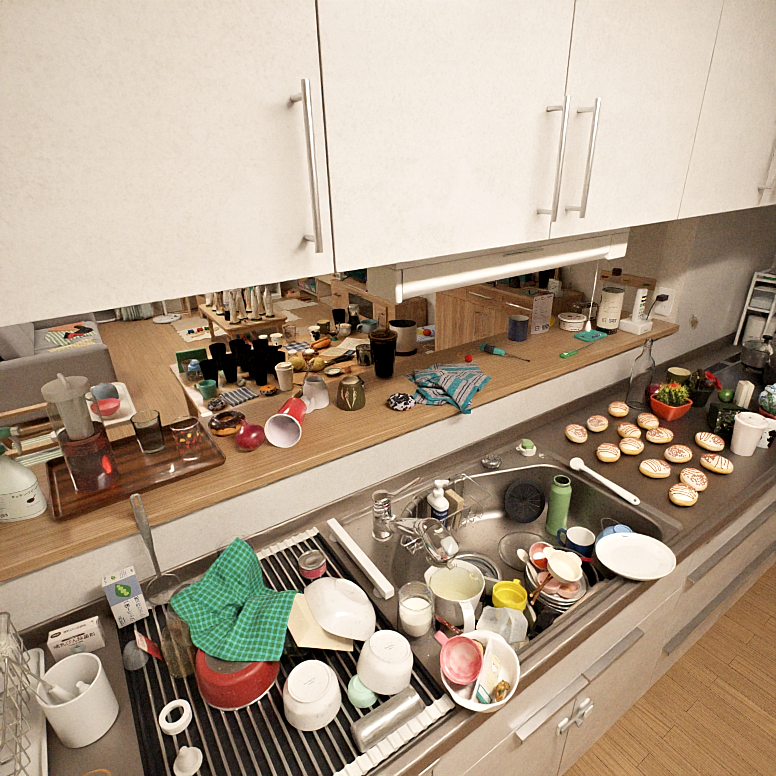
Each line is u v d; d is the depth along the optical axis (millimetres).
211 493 1128
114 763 827
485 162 805
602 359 1918
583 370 1869
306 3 575
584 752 1484
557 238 1071
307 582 1174
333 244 707
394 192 730
